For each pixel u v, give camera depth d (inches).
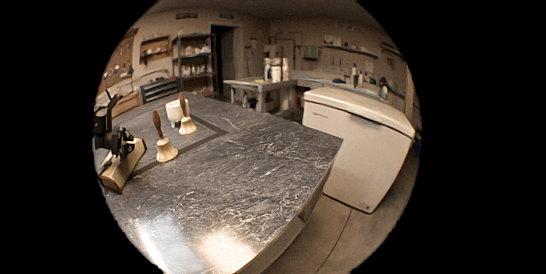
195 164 15.47
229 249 7.44
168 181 12.75
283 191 12.24
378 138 27.33
